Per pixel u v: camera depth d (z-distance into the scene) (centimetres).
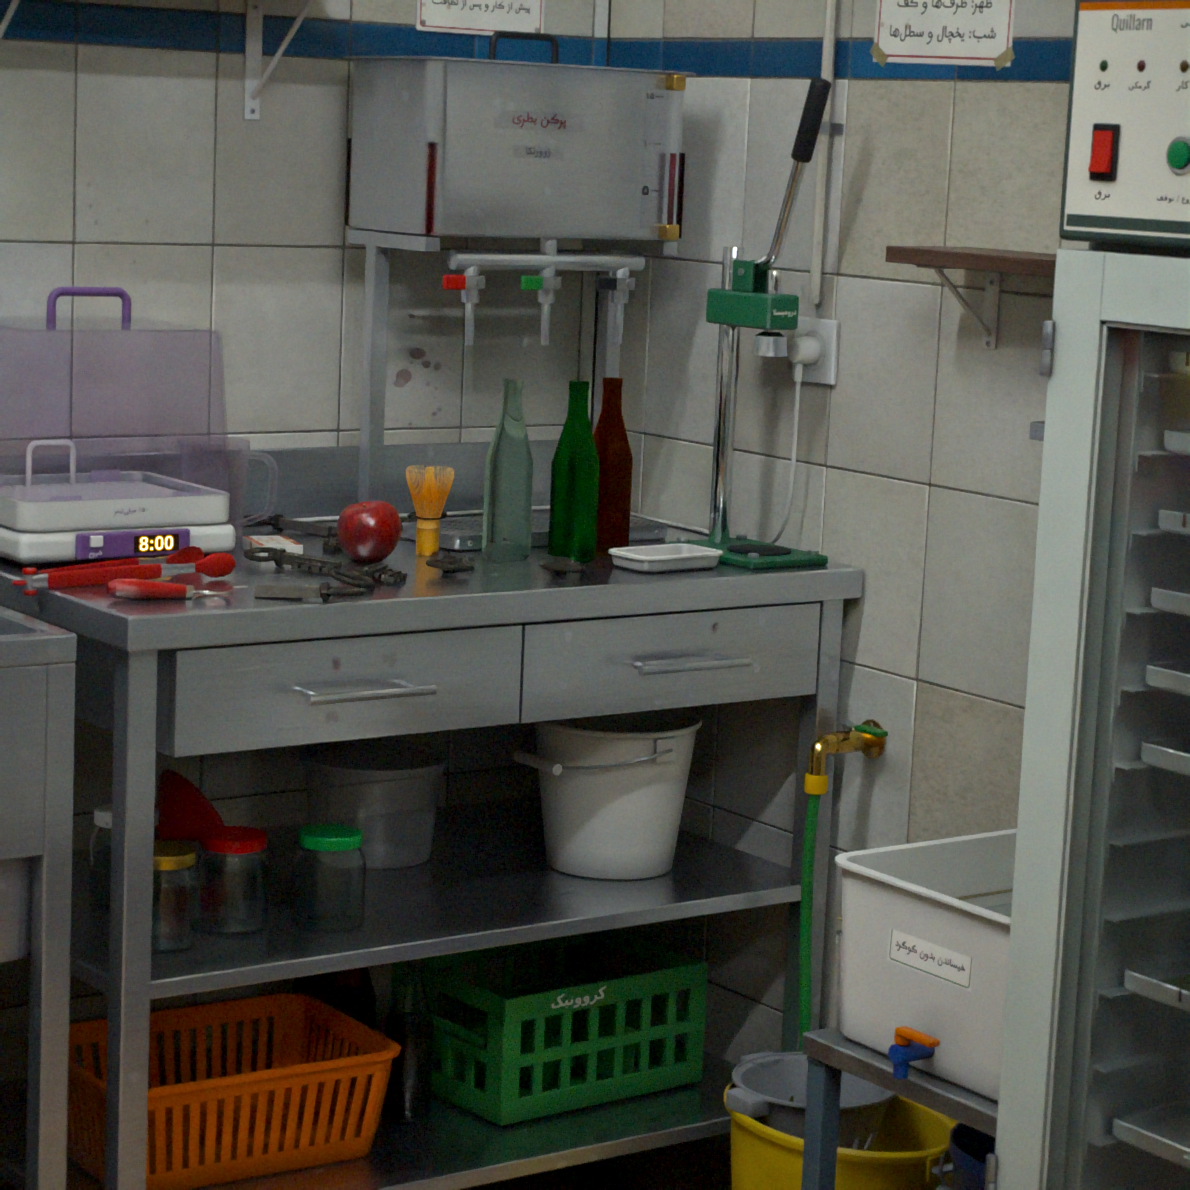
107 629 318.8
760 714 395.5
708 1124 377.4
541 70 374.1
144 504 349.7
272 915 354.6
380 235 377.5
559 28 409.6
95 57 369.2
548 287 380.3
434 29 397.4
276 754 400.7
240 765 397.6
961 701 362.8
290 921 352.3
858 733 374.2
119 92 371.9
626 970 424.1
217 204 382.4
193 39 376.8
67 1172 349.5
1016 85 349.0
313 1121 369.7
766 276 371.9
